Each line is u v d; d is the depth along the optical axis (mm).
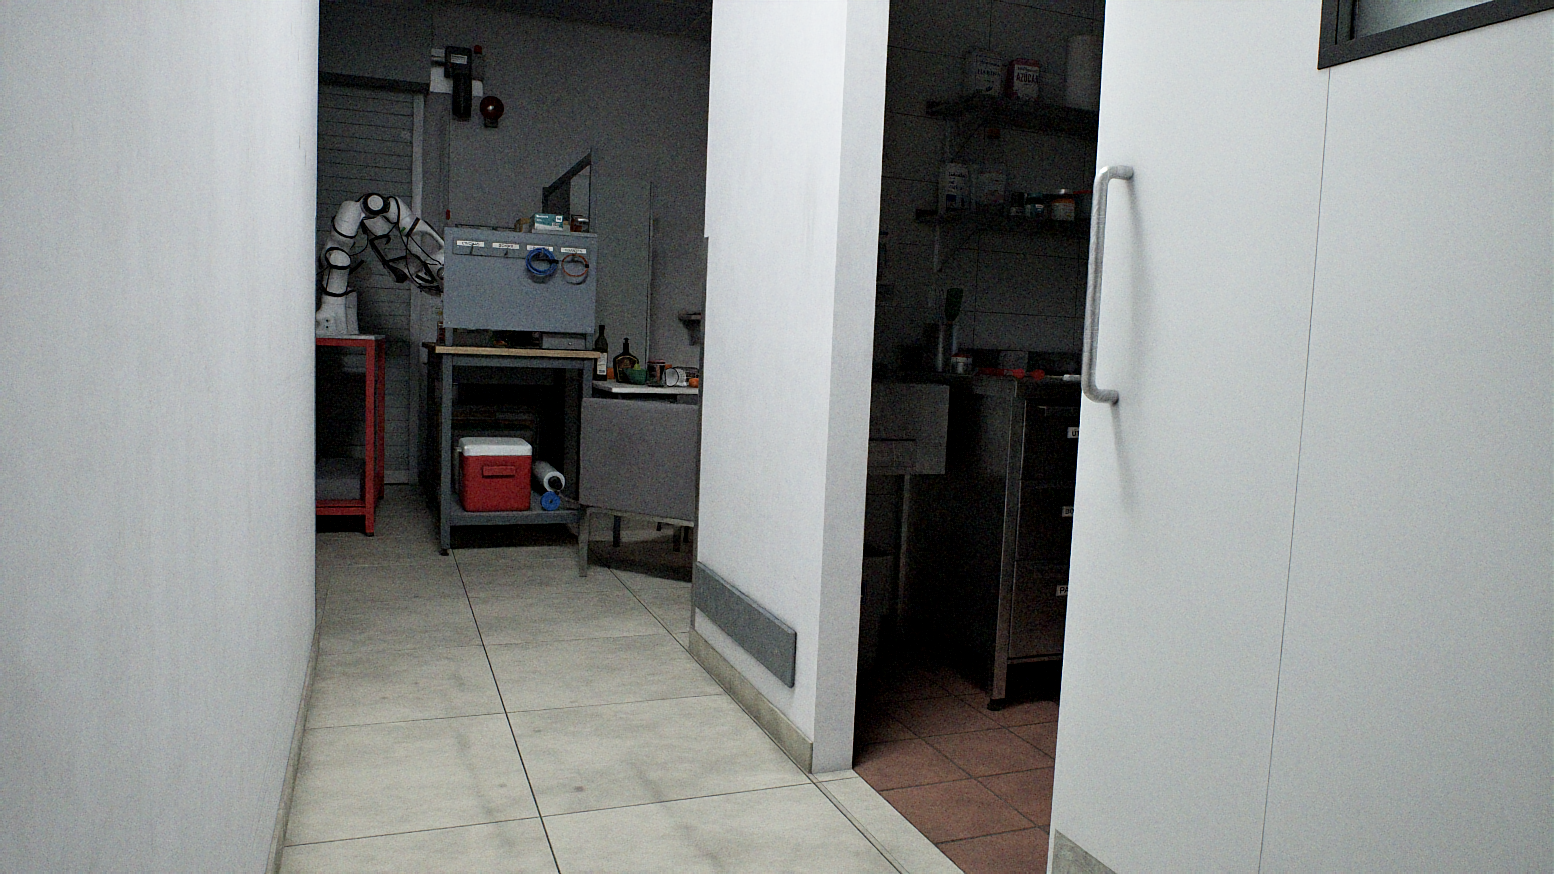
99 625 675
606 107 6634
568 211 5625
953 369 3030
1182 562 1180
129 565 759
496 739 2431
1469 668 860
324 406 6106
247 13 1380
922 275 3262
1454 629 874
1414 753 907
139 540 791
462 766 2270
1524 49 817
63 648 596
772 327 2561
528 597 3760
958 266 3306
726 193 2905
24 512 530
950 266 3295
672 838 1984
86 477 645
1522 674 818
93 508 661
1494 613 841
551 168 6547
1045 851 1988
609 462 3991
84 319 638
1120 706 1277
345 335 4596
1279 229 1052
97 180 663
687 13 6287
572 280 4472
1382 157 940
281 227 1914
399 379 6245
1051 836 1406
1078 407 2722
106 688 692
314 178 2832
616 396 4719
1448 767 876
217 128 1149
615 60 6624
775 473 2536
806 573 2350
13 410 513
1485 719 846
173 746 919
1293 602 1034
